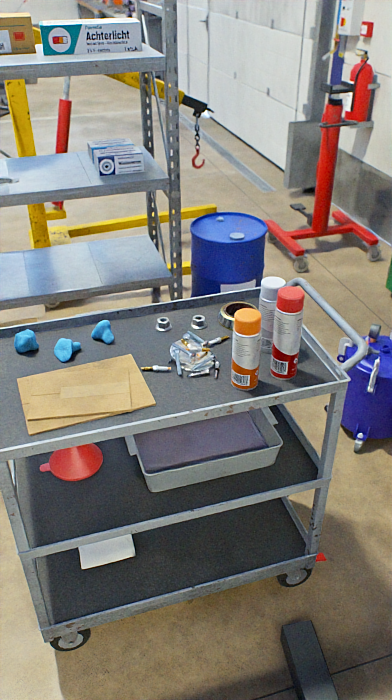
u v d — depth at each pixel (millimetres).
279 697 1688
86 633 1771
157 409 1387
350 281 3756
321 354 1545
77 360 1554
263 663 1768
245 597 1947
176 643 1822
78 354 1577
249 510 1993
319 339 3210
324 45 4462
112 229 4130
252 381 1431
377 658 1776
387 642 1817
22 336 1557
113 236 4376
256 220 3035
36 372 1512
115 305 3536
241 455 1612
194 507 1575
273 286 1464
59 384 1449
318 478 1641
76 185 2337
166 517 1513
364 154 4309
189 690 1706
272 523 1947
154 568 1811
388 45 3831
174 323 1701
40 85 9162
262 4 5353
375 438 2483
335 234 4042
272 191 5135
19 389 1445
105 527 1524
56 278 2651
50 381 1459
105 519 1545
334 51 4325
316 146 4738
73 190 2320
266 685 1716
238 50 6068
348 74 4330
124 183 2364
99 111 7683
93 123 7167
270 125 5636
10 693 1705
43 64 2048
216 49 6670
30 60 2094
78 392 1421
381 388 2333
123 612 1692
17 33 2175
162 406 1395
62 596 1736
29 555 1444
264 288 1475
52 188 2310
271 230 4064
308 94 4827
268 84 5521
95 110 7732
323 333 3259
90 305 3539
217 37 6576
